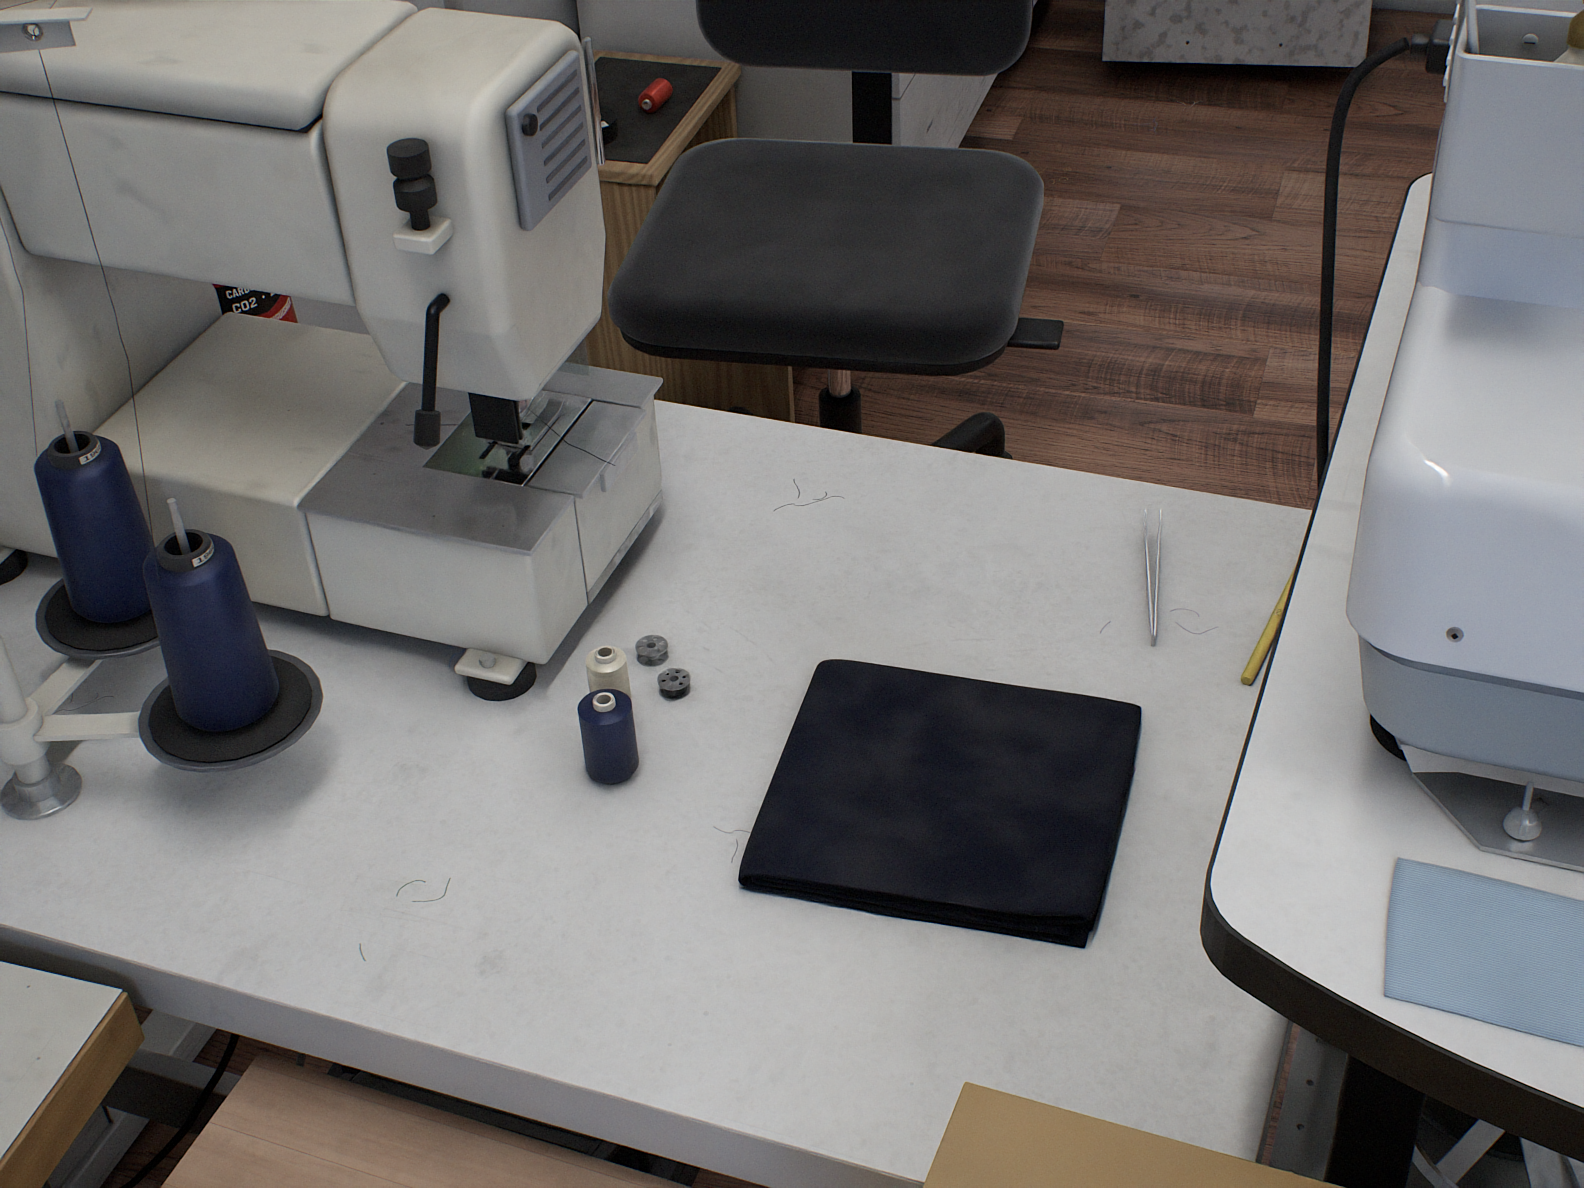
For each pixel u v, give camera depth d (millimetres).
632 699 1280
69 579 1241
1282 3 3538
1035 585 1350
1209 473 2773
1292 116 3593
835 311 2145
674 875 1161
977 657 1296
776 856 1148
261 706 1175
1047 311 3121
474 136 1077
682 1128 1038
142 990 1144
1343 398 2899
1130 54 3617
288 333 1422
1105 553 1373
